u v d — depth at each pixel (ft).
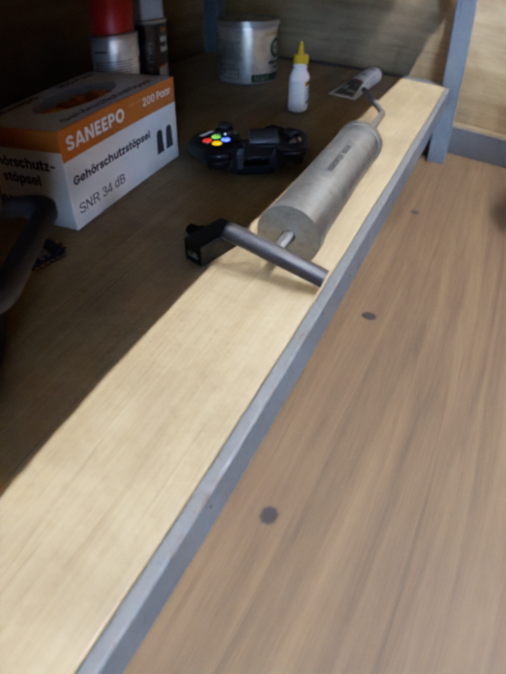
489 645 1.123
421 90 2.930
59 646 0.636
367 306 2.176
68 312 1.212
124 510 0.824
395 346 1.991
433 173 3.301
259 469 1.554
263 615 1.205
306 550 1.351
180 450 0.925
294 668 1.099
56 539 0.771
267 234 1.355
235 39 2.619
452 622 1.180
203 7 3.532
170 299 1.259
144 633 0.754
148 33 2.083
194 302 1.252
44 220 0.868
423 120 2.439
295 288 1.306
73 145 1.354
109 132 1.491
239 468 0.986
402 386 1.831
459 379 1.862
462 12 2.677
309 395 1.790
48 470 0.873
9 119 1.387
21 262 0.764
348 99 2.644
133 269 1.353
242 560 1.324
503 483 1.513
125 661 0.707
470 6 2.630
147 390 1.033
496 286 2.328
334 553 1.345
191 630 1.166
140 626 0.725
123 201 1.651
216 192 1.706
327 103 2.561
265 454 1.598
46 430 0.941
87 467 0.885
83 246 1.438
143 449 0.922
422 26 3.106
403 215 2.811
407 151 2.081
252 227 1.531
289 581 1.280
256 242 1.242
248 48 2.649
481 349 1.991
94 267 1.358
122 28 1.746
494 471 1.549
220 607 1.218
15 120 1.375
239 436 0.954
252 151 1.612
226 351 1.126
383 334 2.043
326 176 1.433
